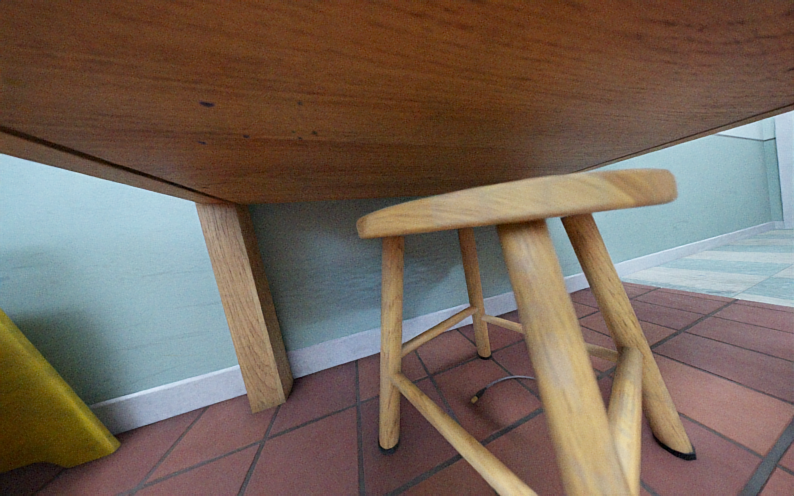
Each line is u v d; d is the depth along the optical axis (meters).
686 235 1.145
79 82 0.103
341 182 0.329
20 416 0.290
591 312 0.618
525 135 0.231
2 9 0.072
